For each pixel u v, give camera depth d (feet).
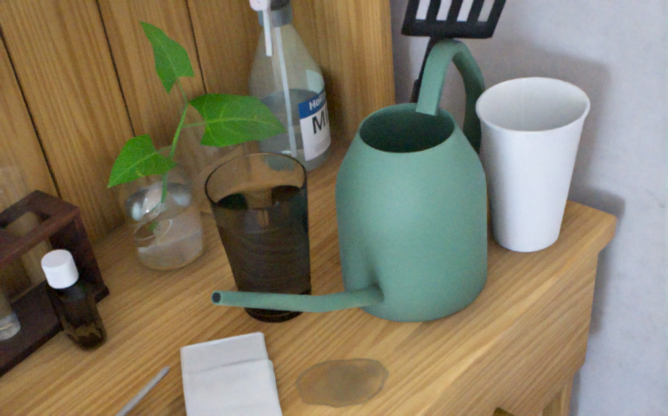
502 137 2.465
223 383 2.426
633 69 2.614
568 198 3.035
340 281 2.733
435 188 2.315
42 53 2.574
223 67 3.097
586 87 2.746
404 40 3.087
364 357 2.500
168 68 2.393
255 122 2.567
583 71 2.721
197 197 3.117
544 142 2.439
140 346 2.626
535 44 2.772
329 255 2.824
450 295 2.516
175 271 2.849
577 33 2.660
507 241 2.733
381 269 2.460
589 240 2.744
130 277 2.852
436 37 2.438
